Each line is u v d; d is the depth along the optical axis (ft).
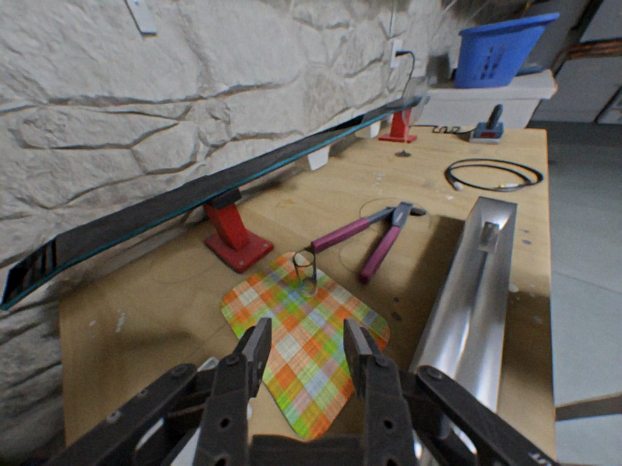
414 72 3.467
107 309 1.013
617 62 8.676
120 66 0.952
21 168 0.854
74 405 0.706
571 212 4.991
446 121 3.656
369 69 2.453
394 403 0.183
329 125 2.286
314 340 0.787
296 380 0.690
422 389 0.232
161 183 1.262
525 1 5.883
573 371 2.614
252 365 0.281
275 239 1.310
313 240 1.153
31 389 1.166
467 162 1.918
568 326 3.027
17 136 0.818
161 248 1.360
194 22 1.090
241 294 0.991
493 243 0.849
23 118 0.812
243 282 1.049
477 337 0.582
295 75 1.696
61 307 1.053
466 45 3.128
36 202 0.919
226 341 0.826
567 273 3.710
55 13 0.778
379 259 0.990
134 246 1.282
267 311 0.905
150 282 1.127
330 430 0.591
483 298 0.671
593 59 8.995
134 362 0.799
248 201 1.758
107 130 1.000
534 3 8.425
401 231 1.244
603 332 2.920
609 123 9.308
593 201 5.233
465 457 0.206
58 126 0.884
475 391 0.490
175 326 0.902
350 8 1.867
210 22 1.141
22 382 1.124
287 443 0.168
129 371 0.775
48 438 1.332
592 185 5.793
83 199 1.029
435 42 3.655
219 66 1.256
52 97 0.845
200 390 0.232
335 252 1.161
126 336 0.889
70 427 0.659
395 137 2.628
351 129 1.576
